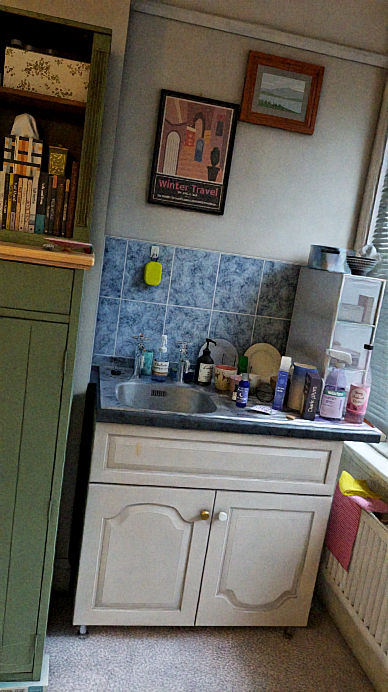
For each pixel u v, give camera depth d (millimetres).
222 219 2319
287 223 2372
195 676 1864
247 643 2060
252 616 2027
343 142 2344
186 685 1820
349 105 2317
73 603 1967
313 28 2229
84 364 2047
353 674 1980
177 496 1877
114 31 1840
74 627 2012
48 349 1510
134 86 2154
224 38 2177
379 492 2065
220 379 2211
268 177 2318
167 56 2154
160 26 2128
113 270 2274
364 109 2332
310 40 2216
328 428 1921
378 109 2342
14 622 1654
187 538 1922
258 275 2387
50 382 1530
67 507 2147
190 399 2186
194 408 2175
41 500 1595
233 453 1882
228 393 2200
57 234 1783
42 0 1785
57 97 1696
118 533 1867
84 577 1877
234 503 1921
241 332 2425
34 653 1781
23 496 1580
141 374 2292
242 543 1959
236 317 2408
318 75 2248
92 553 1864
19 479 1566
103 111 1884
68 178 1891
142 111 2178
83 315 2010
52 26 1656
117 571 1894
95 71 1674
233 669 1920
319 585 2418
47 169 1802
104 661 1872
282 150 2305
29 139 1735
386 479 1923
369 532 1885
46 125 1846
